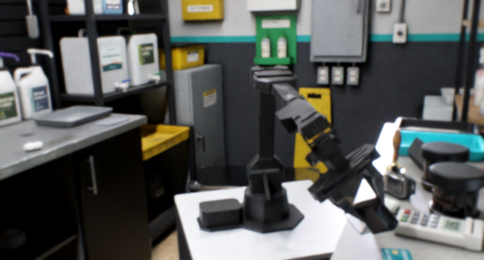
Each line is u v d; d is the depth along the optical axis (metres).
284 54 3.084
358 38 2.824
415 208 1.055
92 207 1.920
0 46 2.122
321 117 0.791
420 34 2.779
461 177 0.921
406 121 1.799
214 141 3.331
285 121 0.858
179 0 3.367
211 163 3.314
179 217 1.359
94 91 2.293
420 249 0.870
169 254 2.611
